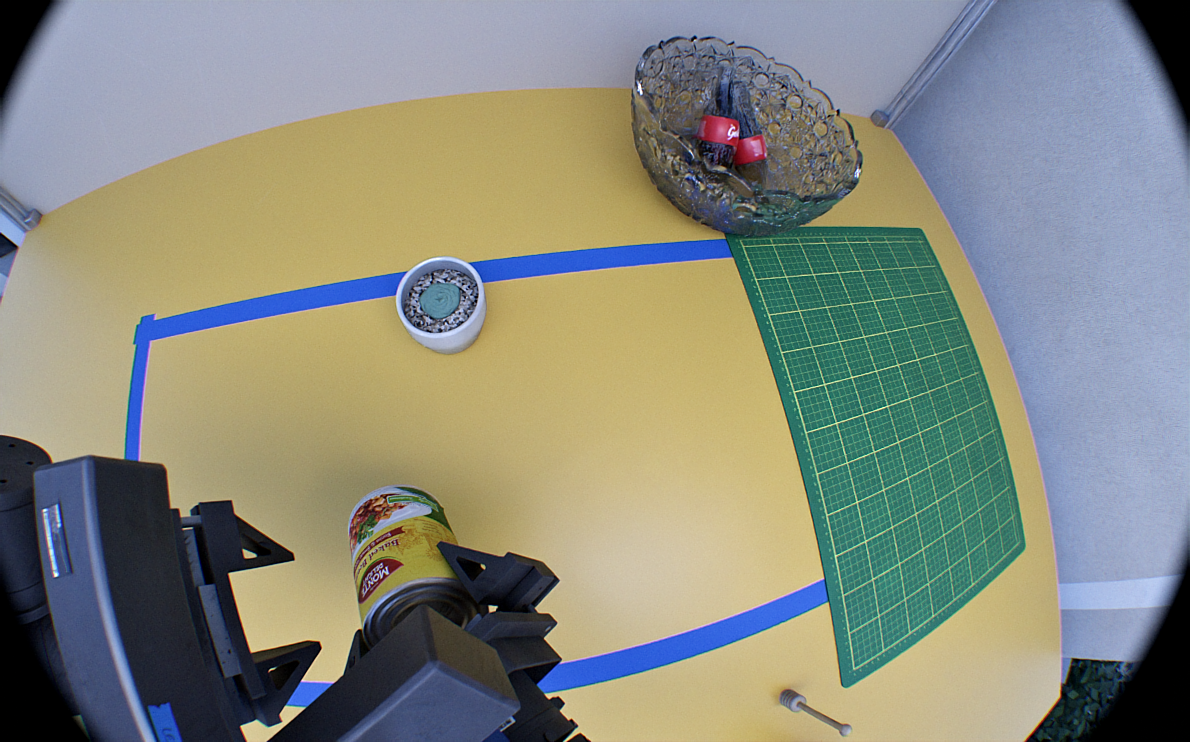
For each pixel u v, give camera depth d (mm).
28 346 316
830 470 443
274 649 154
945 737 319
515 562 199
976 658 368
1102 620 342
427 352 430
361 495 368
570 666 338
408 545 220
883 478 449
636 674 342
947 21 490
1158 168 259
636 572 381
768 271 530
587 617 359
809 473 439
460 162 527
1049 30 369
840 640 370
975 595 405
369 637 186
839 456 451
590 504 400
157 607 52
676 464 426
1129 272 355
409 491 277
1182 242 244
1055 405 528
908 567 410
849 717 335
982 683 352
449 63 523
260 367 393
